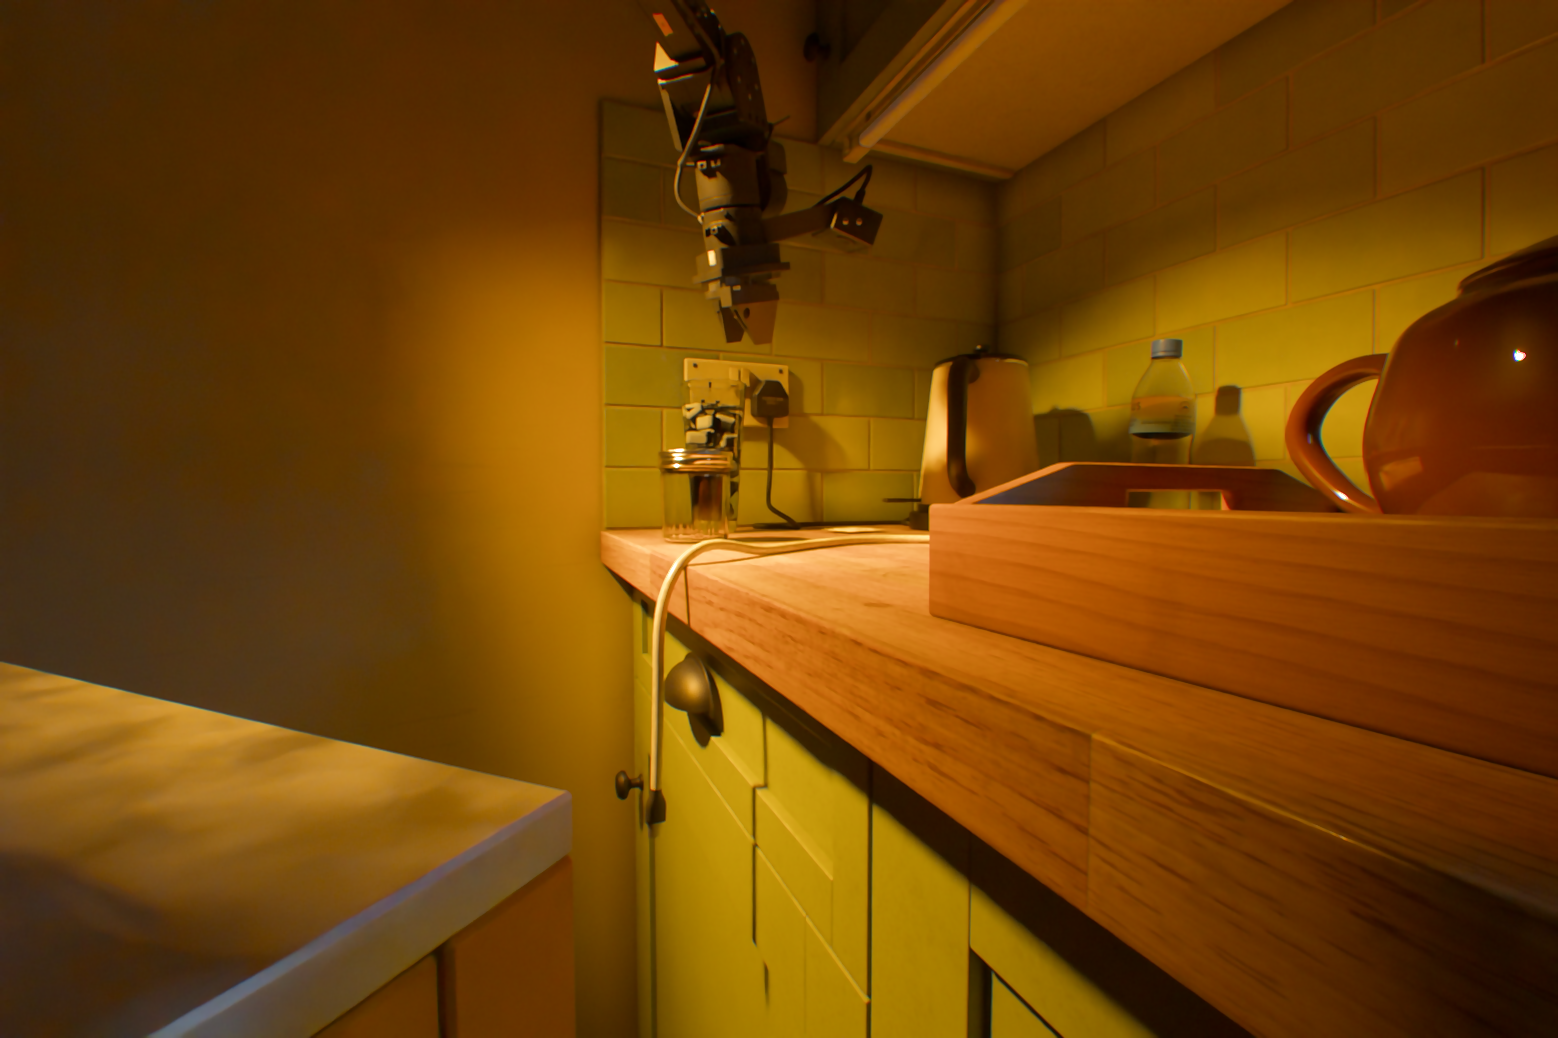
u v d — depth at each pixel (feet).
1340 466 2.077
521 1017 0.496
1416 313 1.890
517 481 2.702
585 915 2.845
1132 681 0.577
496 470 2.671
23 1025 0.297
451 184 2.582
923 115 2.887
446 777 0.573
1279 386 2.245
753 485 3.056
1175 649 0.577
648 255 2.851
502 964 0.479
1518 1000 0.258
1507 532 0.387
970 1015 0.797
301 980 0.350
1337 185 2.068
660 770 1.444
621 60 2.810
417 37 2.523
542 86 2.696
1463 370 0.708
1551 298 0.652
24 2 2.092
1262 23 2.264
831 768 1.186
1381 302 1.968
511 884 0.487
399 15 2.498
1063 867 0.480
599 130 2.785
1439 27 1.822
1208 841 0.379
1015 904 0.718
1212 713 0.492
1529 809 0.336
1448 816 0.331
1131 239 2.770
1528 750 0.379
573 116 2.744
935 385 2.867
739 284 2.036
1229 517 0.535
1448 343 0.733
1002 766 0.540
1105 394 2.910
